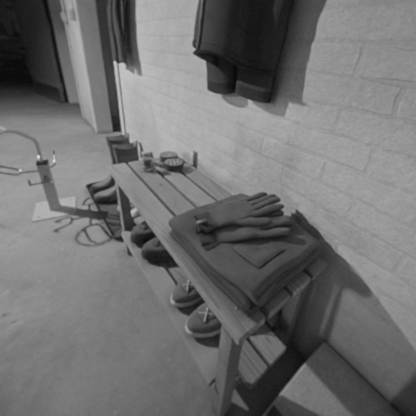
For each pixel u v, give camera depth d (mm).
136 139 1665
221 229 577
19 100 3538
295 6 561
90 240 1200
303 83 589
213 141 945
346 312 645
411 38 413
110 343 797
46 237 1185
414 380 545
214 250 531
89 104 2632
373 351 609
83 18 2156
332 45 516
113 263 1090
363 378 645
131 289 984
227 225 583
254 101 728
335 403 588
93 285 980
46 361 733
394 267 522
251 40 608
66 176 1733
